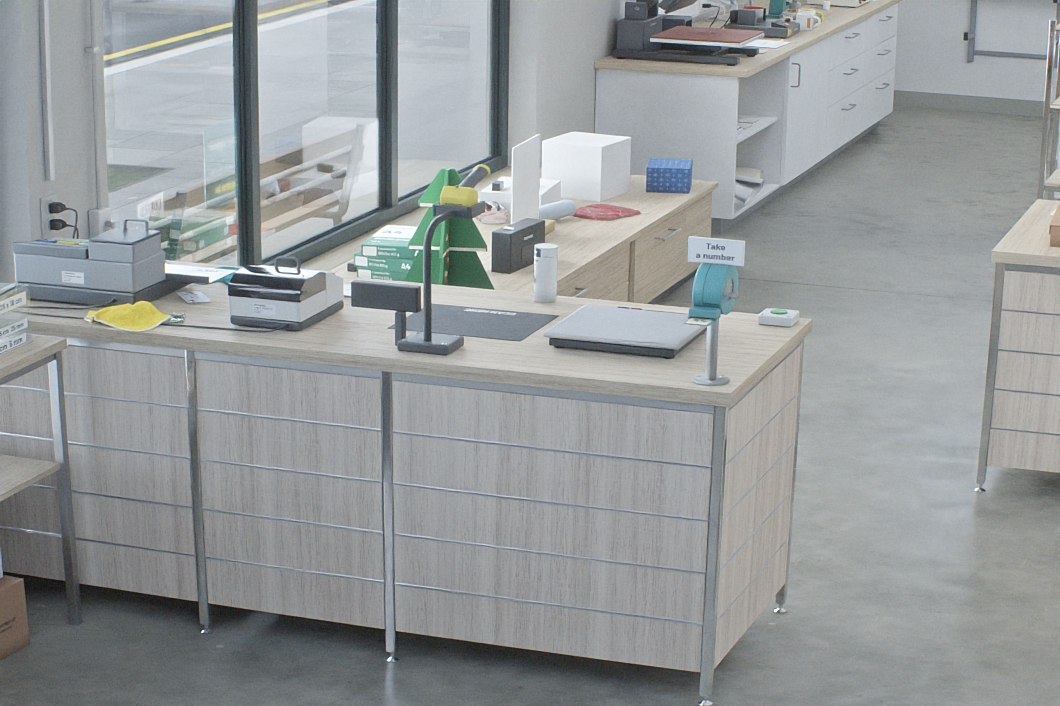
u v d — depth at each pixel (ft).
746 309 29.912
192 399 18.691
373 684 18.514
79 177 21.131
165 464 18.999
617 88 33.678
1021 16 43.508
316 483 18.598
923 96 44.653
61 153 20.776
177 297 19.650
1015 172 38.761
